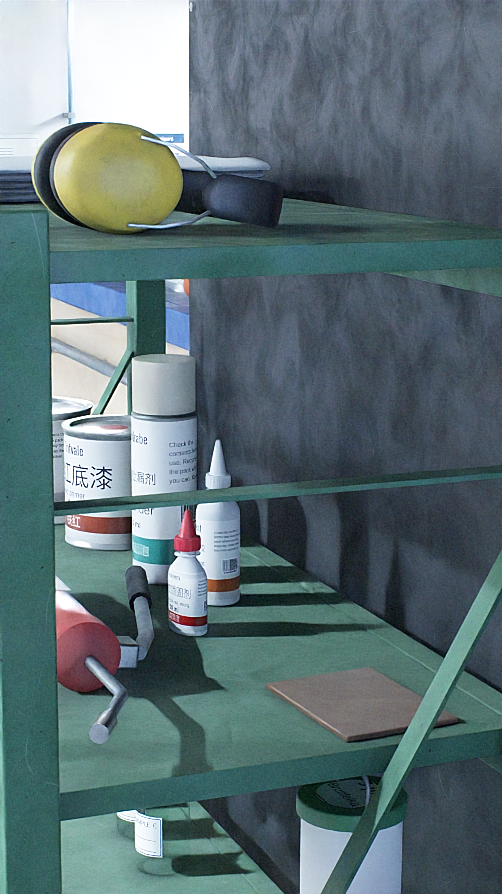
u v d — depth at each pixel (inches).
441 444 63.09
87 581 69.47
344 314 70.07
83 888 75.97
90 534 74.20
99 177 49.47
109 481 73.56
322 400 72.67
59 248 46.26
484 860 62.13
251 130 77.89
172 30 263.08
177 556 68.78
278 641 61.88
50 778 46.29
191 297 86.69
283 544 77.71
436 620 64.39
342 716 53.79
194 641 61.84
